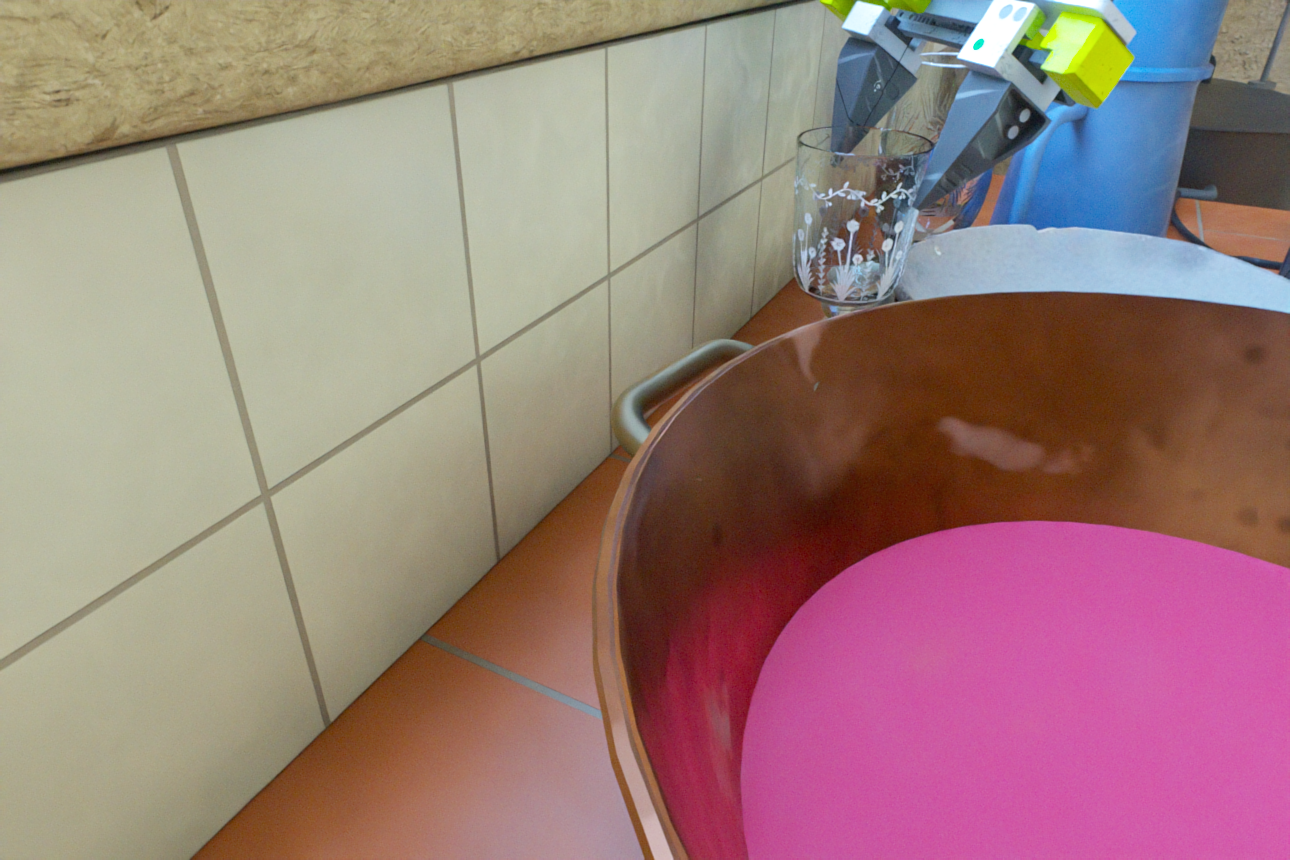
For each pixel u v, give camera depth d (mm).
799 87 571
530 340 350
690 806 169
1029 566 324
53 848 212
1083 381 336
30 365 179
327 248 243
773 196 579
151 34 174
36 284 176
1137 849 225
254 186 216
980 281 544
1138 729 259
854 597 308
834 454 311
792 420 296
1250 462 325
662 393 281
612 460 445
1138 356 332
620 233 397
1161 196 591
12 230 169
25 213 171
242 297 221
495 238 312
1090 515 345
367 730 296
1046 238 553
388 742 292
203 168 203
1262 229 793
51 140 163
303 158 227
